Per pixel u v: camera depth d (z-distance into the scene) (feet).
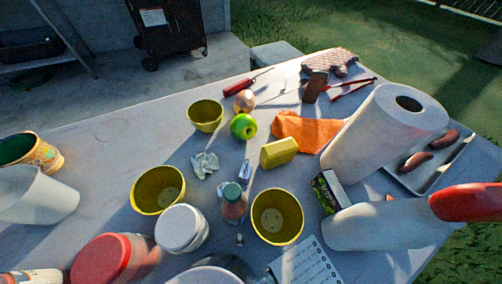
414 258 1.107
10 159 1.215
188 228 0.796
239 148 1.548
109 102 5.159
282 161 1.382
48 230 1.097
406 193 1.372
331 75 2.340
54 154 1.277
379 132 0.896
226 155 1.497
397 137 0.853
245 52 7.392
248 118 1.441
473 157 1.623
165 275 0.994
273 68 2.231
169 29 5.600
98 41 6.400
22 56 4.746
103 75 5.929
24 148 1.275
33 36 5.253
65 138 1.517
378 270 1.060
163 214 0.826
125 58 6.634
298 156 1.529
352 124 1.062
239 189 0.755
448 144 1.589
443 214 0.503
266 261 1.058
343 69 2.281
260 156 1.369
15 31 5.024
